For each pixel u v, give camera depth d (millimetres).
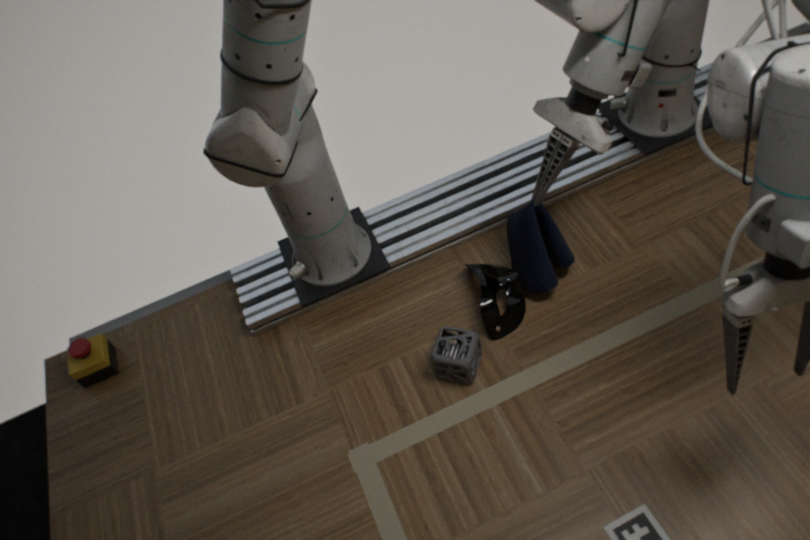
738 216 1248
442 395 1124
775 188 646
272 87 853
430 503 1014
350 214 1229
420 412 1111
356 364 1191
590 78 935
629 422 1039
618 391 1074
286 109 903
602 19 857
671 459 993
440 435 1080
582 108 981
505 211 1303
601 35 907
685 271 1193
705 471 974
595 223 1297
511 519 979
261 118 893
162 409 1203
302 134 1045
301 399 1166
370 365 1185
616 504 967
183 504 1082
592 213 1314
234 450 1127
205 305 1338
